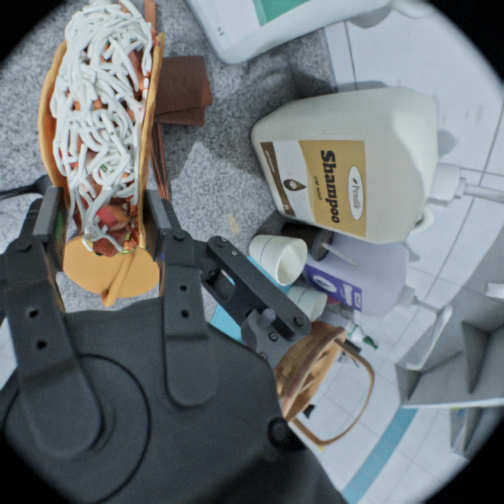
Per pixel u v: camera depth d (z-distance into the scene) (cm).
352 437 90.7
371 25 18.6
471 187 15.7
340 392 108.9
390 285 32.2
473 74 15.0
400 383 96.8
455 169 15.8
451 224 30.7
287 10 12.5
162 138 20.4
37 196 15.2
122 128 6.7
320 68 26.0
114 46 5.4
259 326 7.6
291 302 8.3
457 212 28.4
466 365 37.0
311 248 35.4
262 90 27.4
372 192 20.8
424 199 18.2
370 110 16.3
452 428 70.6
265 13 13.7
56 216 6.8
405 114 14.6
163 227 8.7
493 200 14.4
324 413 105.1
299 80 29.8
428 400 56.4
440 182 16.8
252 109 27.6
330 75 26.1
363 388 104.6
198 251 9.0
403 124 14.6
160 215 9.2
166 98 17.2
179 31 17.6
